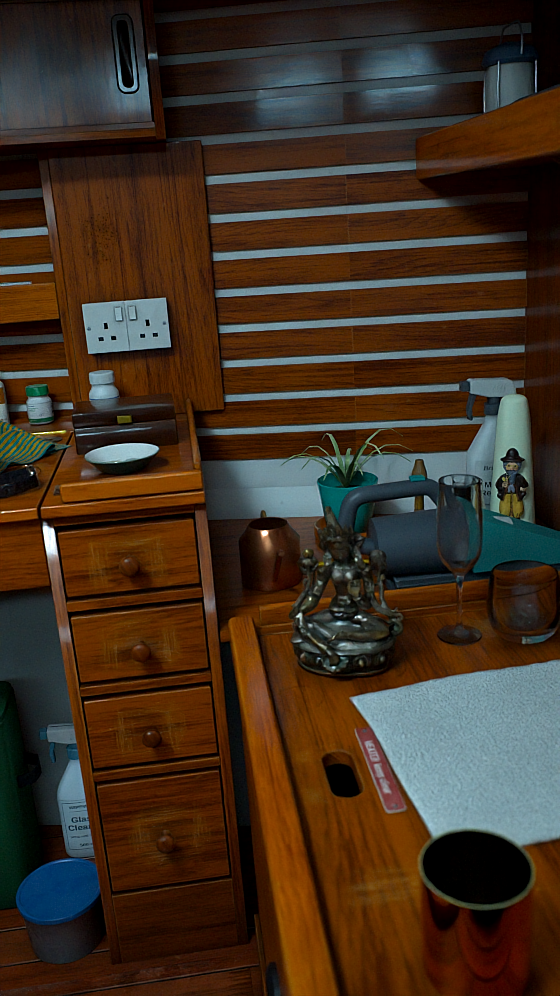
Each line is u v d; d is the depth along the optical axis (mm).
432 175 1385
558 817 793
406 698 1005
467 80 1433
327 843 789
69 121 1362
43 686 1714
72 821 1573
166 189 1500
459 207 1490
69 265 1517
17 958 1388
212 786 1287
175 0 1429
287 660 1122
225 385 1624
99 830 1287
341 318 1572
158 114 1370
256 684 1025
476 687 1019
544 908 699
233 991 1301
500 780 852
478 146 1171
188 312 1567
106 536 1151
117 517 1145
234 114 1475
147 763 1272
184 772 1283
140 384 1594
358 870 754
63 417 1658
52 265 1589
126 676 1216
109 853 1300
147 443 1380
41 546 1144
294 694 1040
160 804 1285
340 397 1612
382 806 833
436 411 1605
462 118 1451
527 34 1399
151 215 1509
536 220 1456
